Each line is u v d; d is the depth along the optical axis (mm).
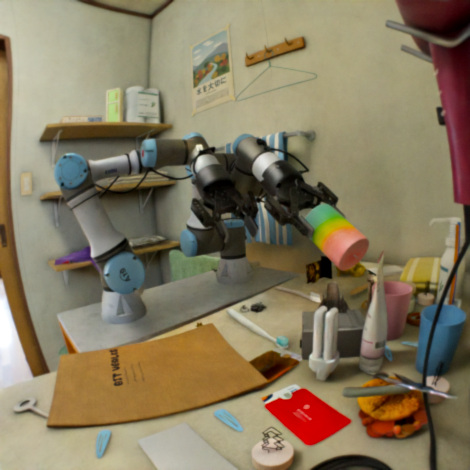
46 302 1343
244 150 624
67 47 1234
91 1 1252
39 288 1313
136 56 1585
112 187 1339
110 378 376
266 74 1083
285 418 293
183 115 1489
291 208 511
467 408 231
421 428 224
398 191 826
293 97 1023
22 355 1688
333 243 451
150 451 234
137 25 1532
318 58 910
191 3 1301
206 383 370
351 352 405
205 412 316
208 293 912
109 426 275
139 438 262
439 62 164
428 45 177
